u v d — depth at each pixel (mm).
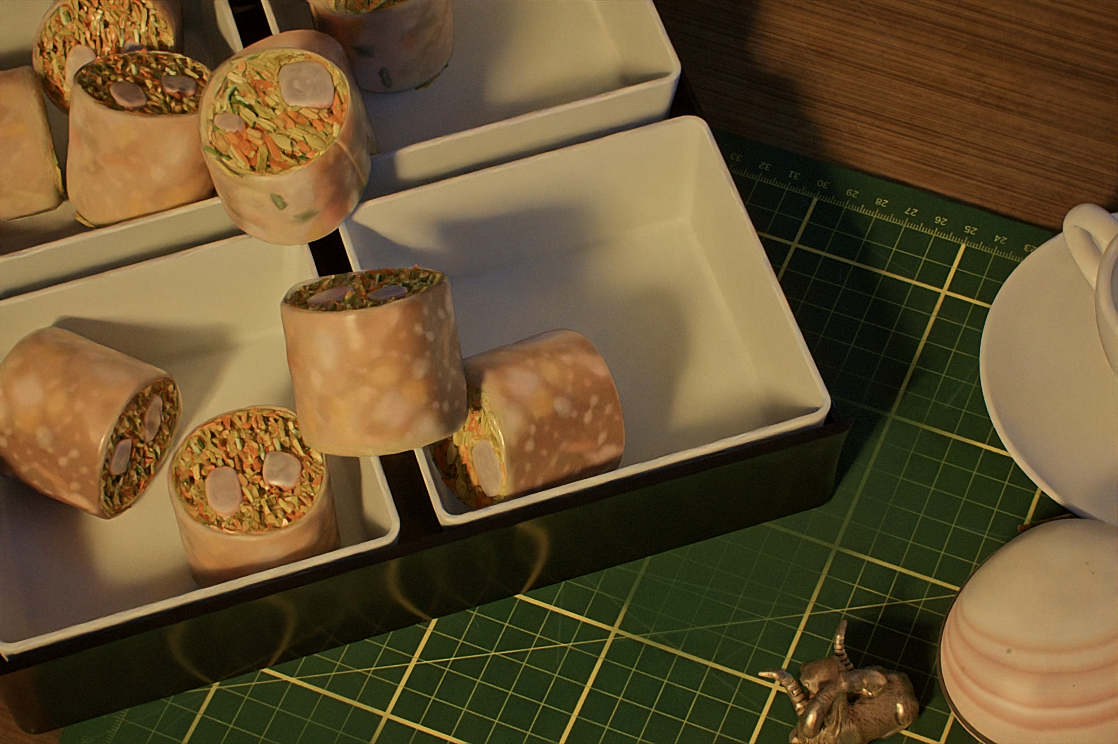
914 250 886
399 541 830
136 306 844
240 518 785
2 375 809
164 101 846
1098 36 937
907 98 924
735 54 937
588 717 799
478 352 864
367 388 754
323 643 808
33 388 806
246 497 790
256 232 830
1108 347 802
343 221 836
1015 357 845
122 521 834
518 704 801
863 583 820
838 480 840
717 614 816
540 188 860
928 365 862
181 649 783
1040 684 762
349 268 886
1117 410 840
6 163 863
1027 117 918
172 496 788
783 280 881
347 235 837
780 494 819
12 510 838
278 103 805
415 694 804
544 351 803
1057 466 823
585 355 805
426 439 765
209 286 847
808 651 808
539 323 869
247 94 808
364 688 806
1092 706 762
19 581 823
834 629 812
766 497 818
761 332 841
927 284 879
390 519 783
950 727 793
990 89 925
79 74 851
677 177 875
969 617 775
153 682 795
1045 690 762
